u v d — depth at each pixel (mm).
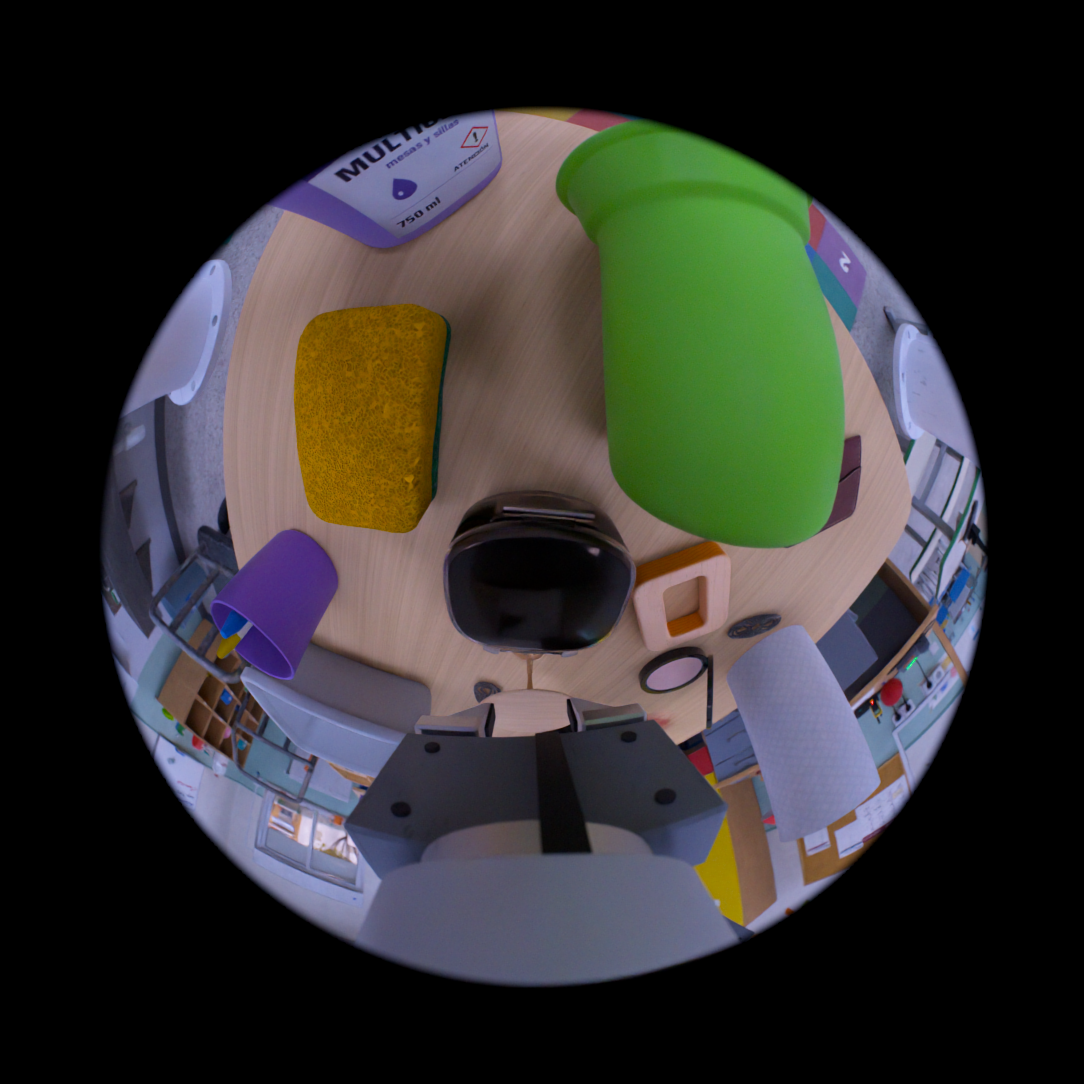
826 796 108
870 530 191
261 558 140
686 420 64
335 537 180
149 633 453
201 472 740
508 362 129
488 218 81
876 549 207
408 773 75
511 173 62
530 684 214
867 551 208
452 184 51
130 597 329
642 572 193
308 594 158
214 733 1026
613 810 59
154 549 664
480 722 119
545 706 186
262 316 86
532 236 89
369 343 88
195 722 821
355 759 341
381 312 81
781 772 168
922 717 401
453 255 93
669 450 72
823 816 96
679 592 218
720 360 51
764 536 65
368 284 95
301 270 76
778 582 220
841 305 445
